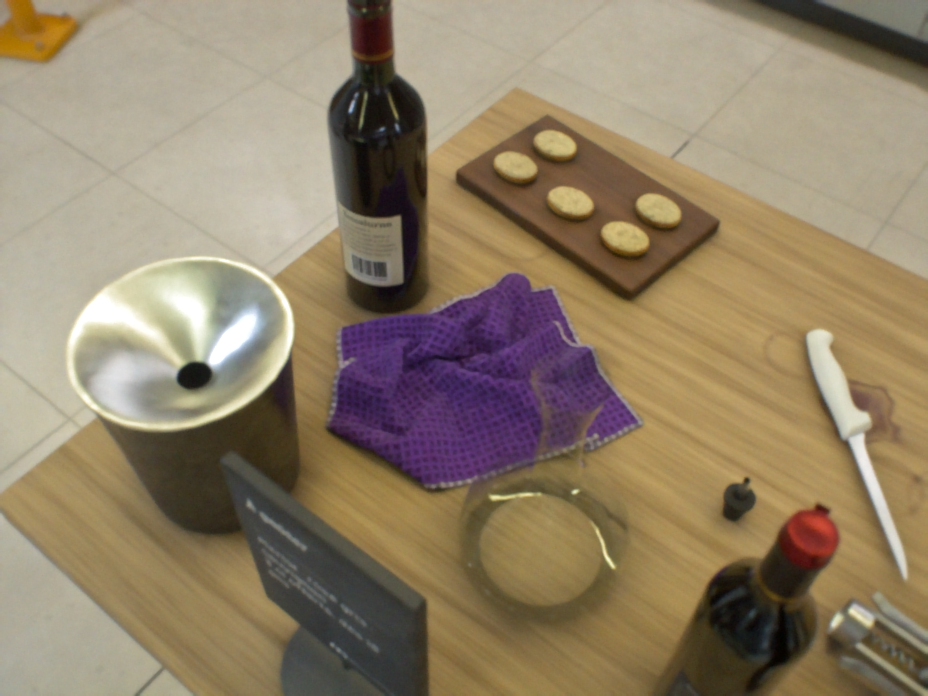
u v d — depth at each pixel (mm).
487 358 907
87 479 859
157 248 2389
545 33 3063
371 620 588
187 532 826
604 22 3113
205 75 2879
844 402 907
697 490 863
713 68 2952
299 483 861
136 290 750
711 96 2855
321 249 1058
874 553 825
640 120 2770
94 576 797
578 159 1140
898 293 1030
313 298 1009
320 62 2933
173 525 830
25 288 2291
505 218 1096
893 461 887
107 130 2696
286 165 2608
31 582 1796
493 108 1233
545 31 3070
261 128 2713
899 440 903
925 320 1005
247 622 774
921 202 2559
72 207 2483
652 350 971
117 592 788
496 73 2911
